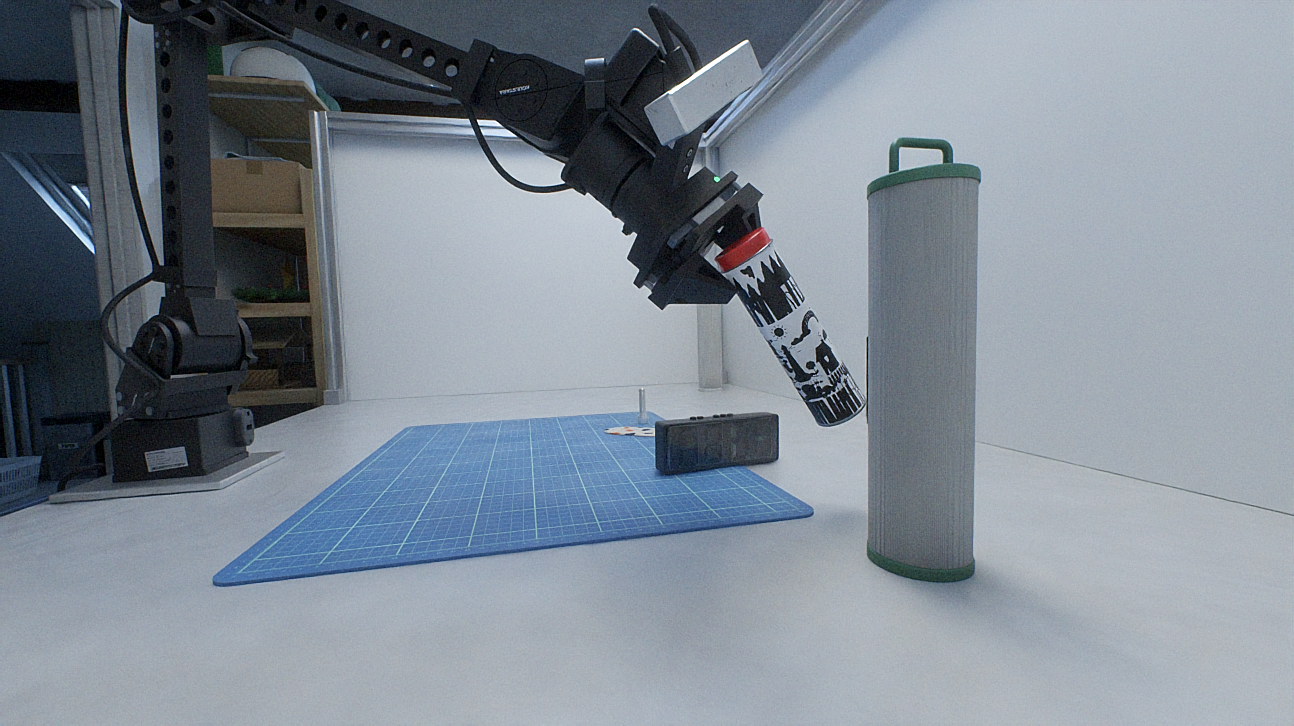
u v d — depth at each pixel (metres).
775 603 0.295
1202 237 0.446
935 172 0.297
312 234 1.872
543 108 0.410
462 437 0.800
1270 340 0.408
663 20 0.300
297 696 0.230
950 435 0.308
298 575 0.344
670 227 0.368
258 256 2.310
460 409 1.132
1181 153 0.457
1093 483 0.493
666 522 0.418
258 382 1.941
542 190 0.465
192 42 0.565
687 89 0.302
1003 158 0.625
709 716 0.210
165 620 0.297
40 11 2.163
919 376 0.309
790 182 1.115
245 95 1.852
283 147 2.384
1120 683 0.222
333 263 1.296
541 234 1.442
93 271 3.704
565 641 0.265
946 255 0.300
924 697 0.217
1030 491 0.475
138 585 0.341
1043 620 0.270
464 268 1.403
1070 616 0.273
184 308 0.574
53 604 0.319
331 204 1.287
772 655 0.248
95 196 1.558
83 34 1.528
